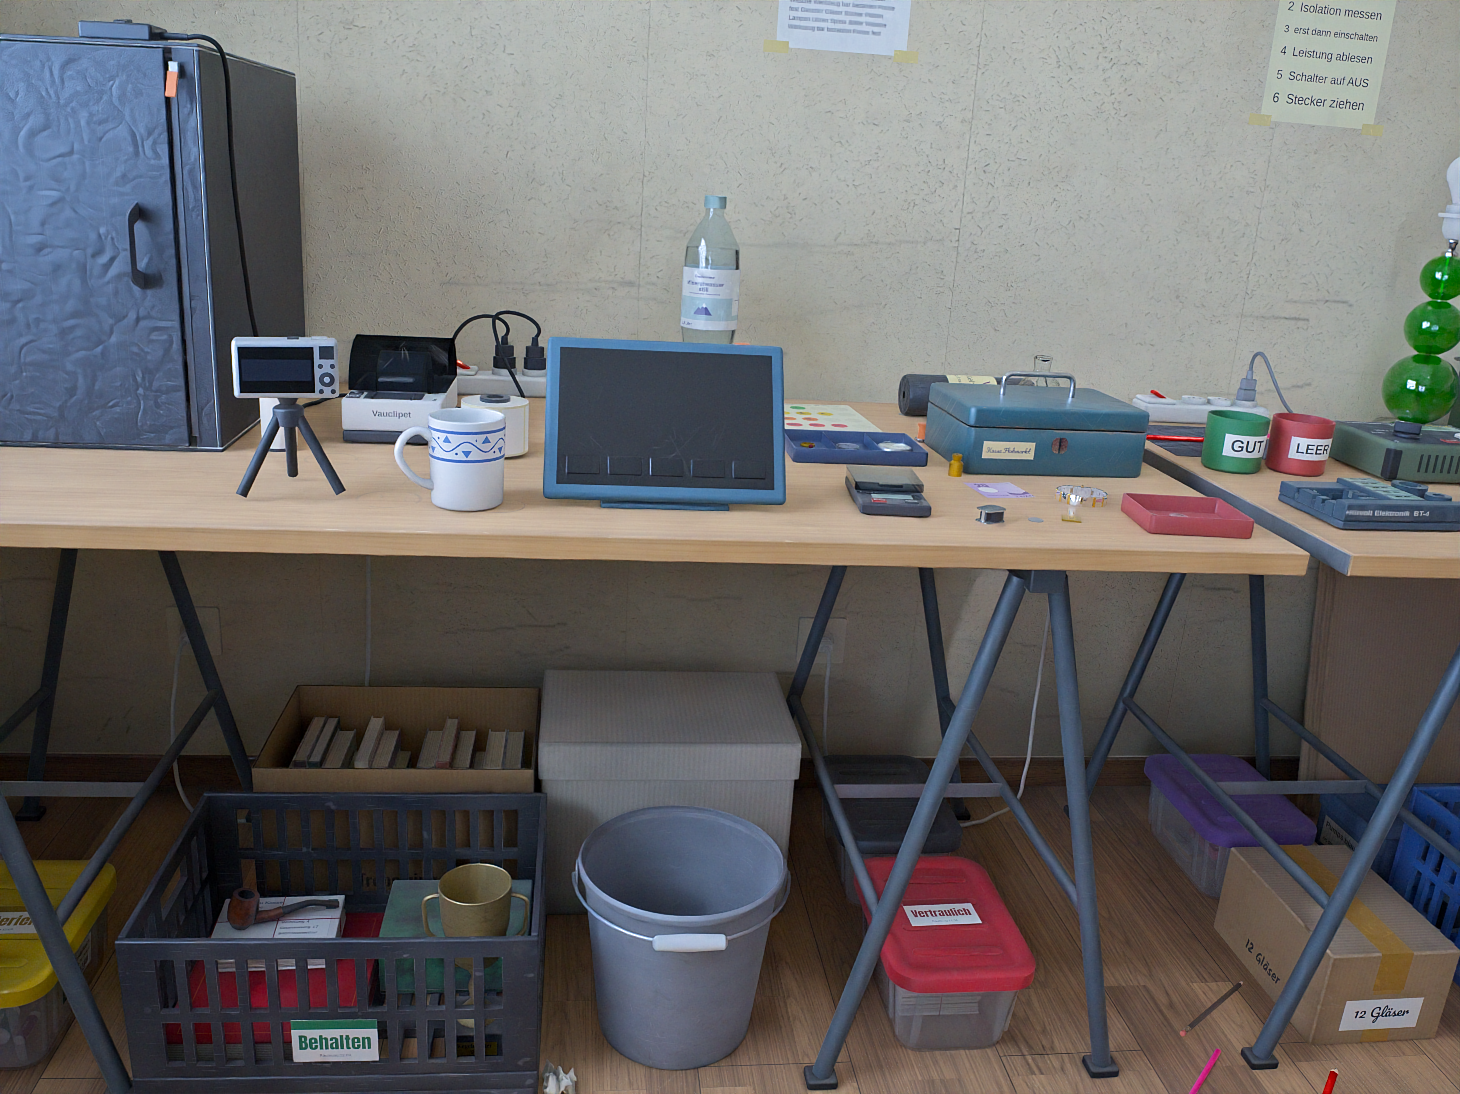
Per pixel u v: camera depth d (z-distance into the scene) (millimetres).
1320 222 2052
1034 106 1939
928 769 2071
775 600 2155
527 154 1875
